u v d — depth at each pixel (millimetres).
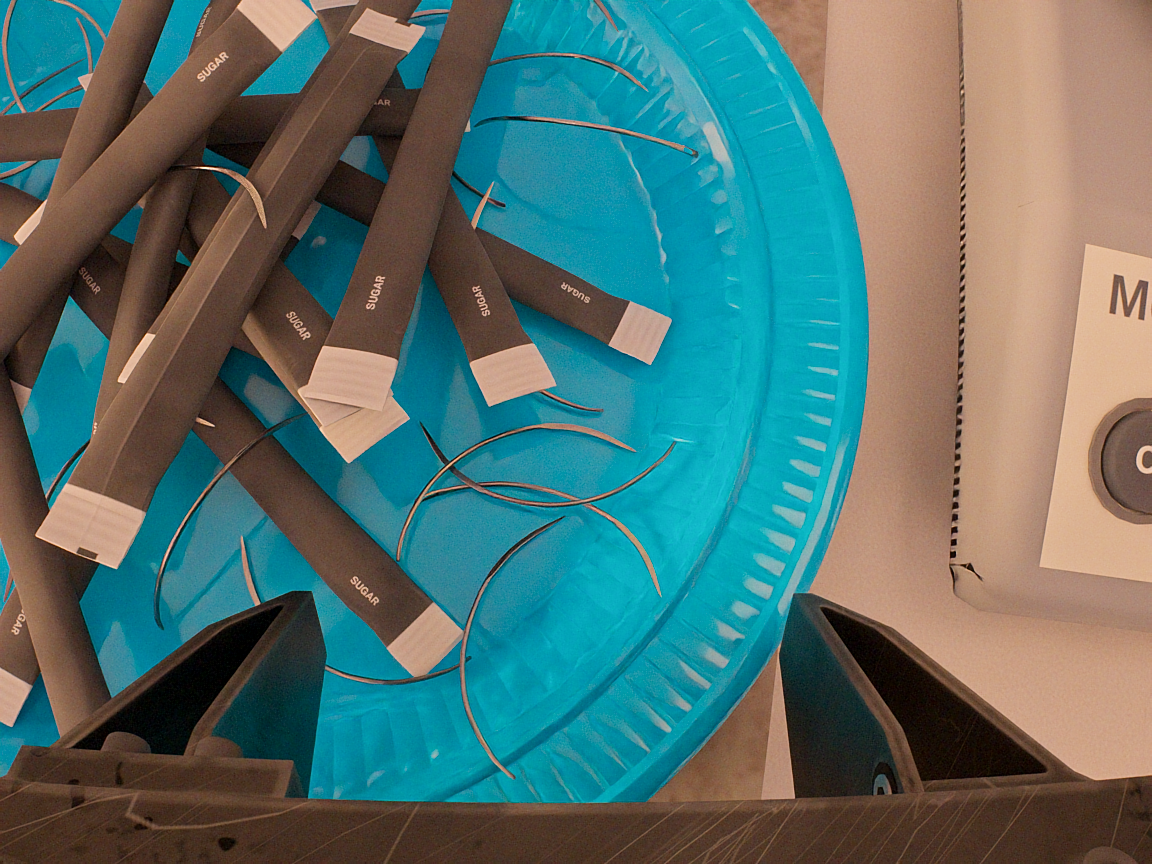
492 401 140
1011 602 139
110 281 148
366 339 129
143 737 106
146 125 132
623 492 160
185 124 132
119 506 108
